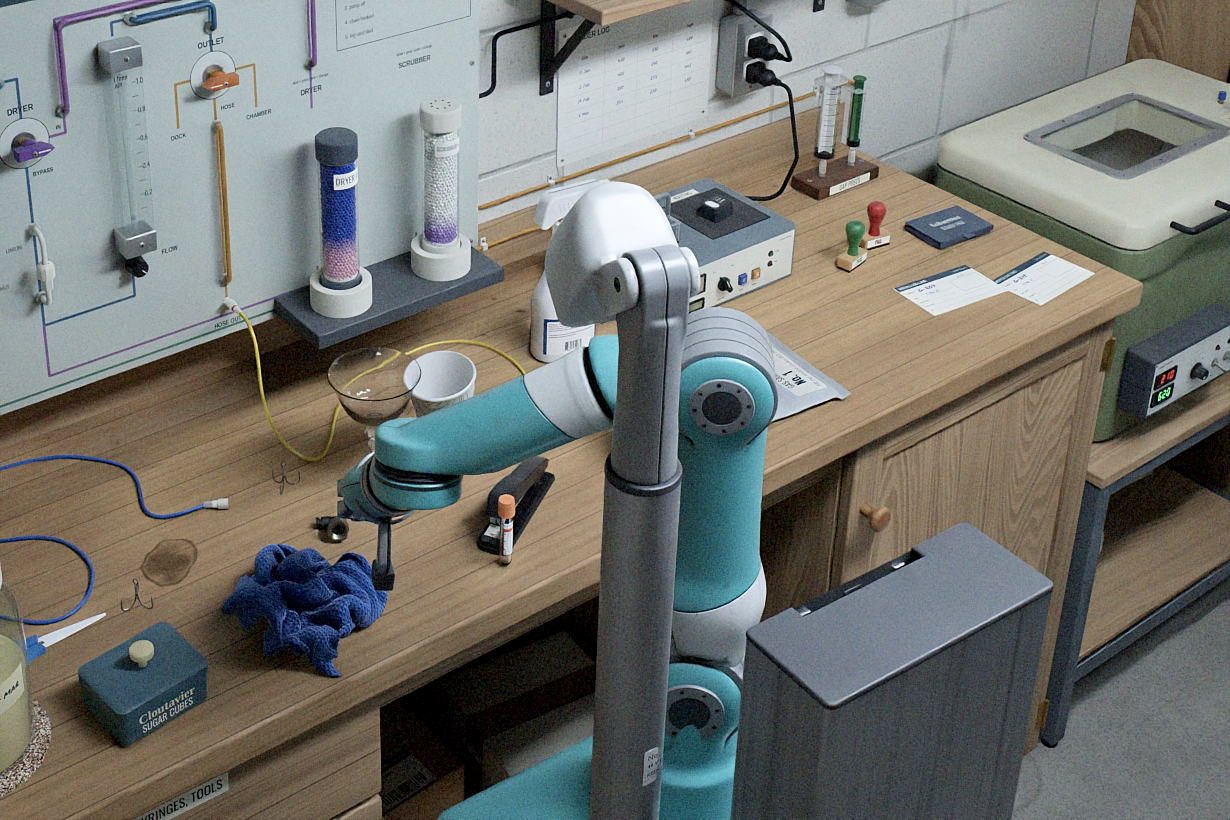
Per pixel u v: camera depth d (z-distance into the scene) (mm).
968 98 2759
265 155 1820
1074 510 2309
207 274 1827
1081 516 2424
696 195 2240
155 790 1432
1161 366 2348
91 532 1728
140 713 1452
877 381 1969
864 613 1164
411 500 1345
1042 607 1190
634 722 1173
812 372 1976
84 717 1492
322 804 1592
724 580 1340
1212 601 2888
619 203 1097
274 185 1841
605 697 1177
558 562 1678
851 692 1095
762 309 2121
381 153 1915
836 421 1896
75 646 1575
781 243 2160
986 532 2193
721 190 2253
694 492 1315
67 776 1429
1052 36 2845
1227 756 2569
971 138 2516
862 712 1107
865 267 2216
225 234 1809
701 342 1281
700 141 2403
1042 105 2625
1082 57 2921
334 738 1572
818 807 1121
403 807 2106
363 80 1865
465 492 1783
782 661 1122
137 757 1448
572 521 1737
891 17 2568
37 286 1706
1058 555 2325
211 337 1859
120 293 1769
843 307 2123
